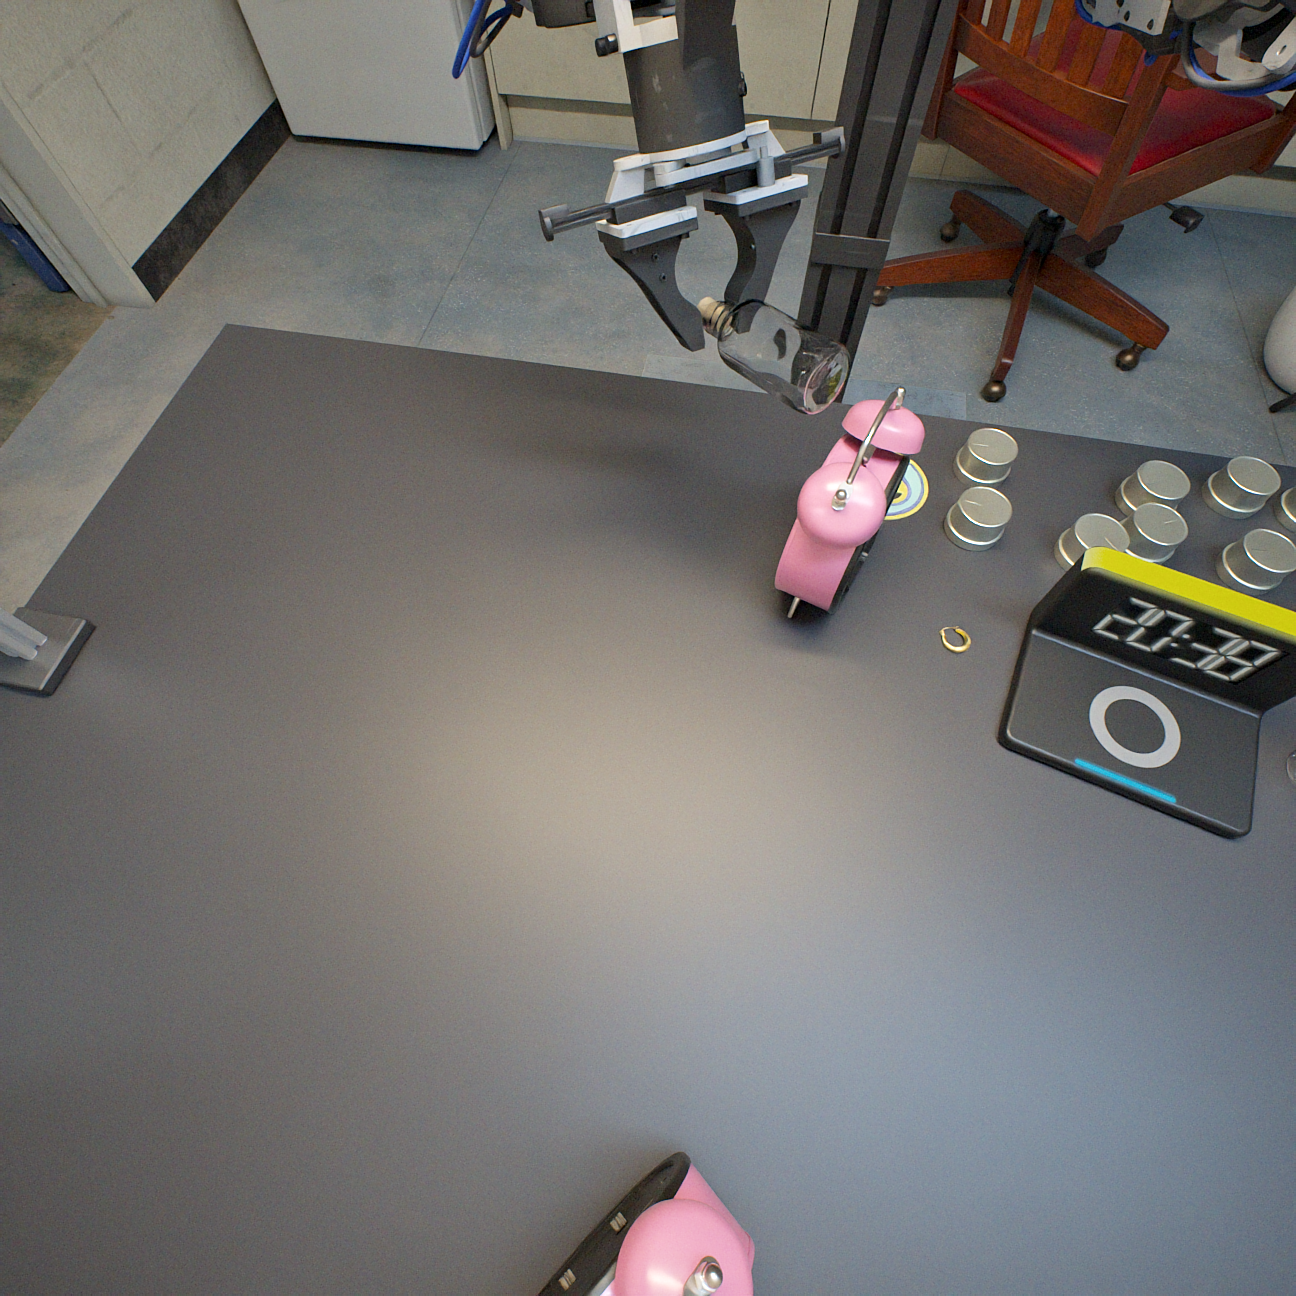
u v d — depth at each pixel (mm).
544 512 577
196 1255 355
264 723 493
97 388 1658
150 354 1711
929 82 476
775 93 1853
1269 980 408
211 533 571
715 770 473
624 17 312
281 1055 397
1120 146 1118
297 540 567
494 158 2094
